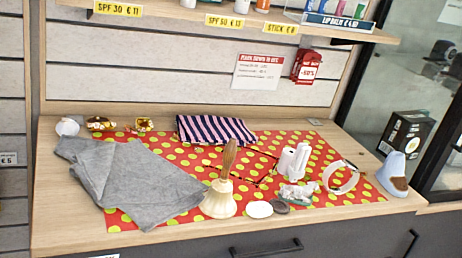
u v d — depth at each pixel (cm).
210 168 90.2
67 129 86.9
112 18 90.4
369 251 100.9
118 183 77.4
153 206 74.0
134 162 85.8
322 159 105.2
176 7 78.6
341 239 93.2
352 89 126.3
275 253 81.2
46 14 85.0
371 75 127.7
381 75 129.3
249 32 105.0
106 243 65.8
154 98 104.7
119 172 81.2
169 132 101.2
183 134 98.3
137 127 97.6
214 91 110.4
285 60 113.8
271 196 85.5
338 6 96.7
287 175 94.0
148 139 96.0
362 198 92.3
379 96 134.0
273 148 105.0
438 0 121.8
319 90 124.3
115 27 92.8
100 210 71.0
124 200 73.1
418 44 128.2
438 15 125.0
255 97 116.7
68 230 65.3
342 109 130.3
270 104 120.1
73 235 64.6
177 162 89.6
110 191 74.9
